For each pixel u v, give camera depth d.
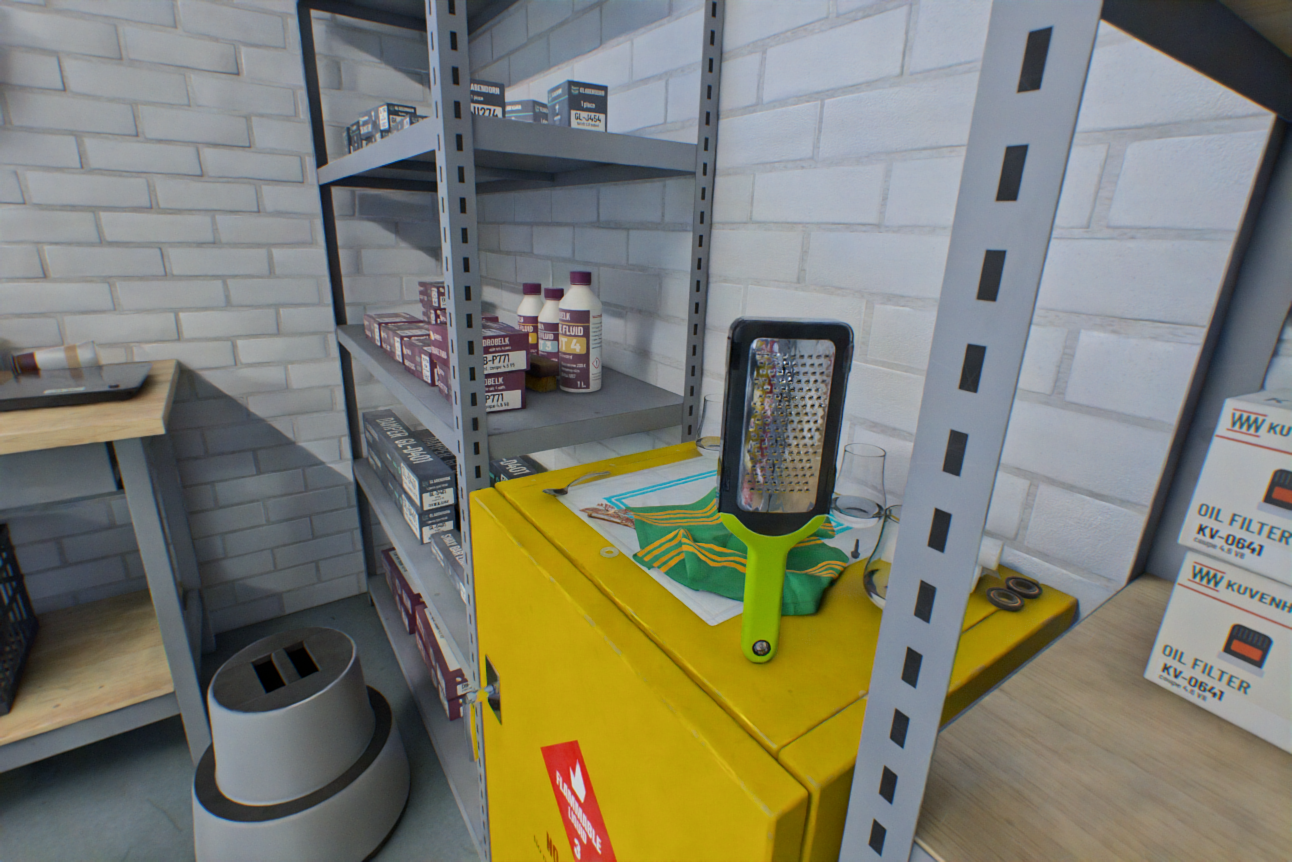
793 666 0.520
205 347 1.698
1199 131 0.513
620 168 1.213
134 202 1.534
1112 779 0.352
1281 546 0.367
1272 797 0.344
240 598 1.926
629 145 0.901
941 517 0.271
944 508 0.270
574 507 0.803
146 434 1.175
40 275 1.472
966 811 0.329
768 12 0.864
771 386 0.444
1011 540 0.692
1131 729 0.389
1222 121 0.500
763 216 0.929
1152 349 0.558
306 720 1.148
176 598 1.330
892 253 0.760
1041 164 0.219
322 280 1.819
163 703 1.380
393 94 1.794
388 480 1.674
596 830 0.639
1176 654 0.417
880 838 0.328
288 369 1.833
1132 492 0.588
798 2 0.821
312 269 1.796
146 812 1.337
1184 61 0.324
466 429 0.872
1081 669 0.443
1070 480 0.631
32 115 1.395
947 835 0.316
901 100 0.721
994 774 0.353
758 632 0.511
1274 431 0.364
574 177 1.371
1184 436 0.539
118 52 1.447
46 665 1.423
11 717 1.273
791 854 0.417
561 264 1.504
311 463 1.938
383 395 2.009
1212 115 0.503
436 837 1.303
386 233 1.883
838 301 0.837
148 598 1.684
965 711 0.402
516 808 0.886
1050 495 0.648
